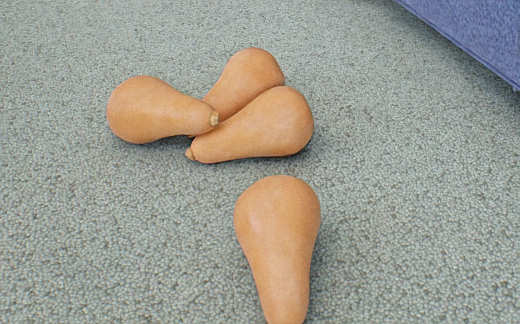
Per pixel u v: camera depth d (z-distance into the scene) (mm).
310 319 465
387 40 871
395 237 539
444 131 679
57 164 623
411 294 486
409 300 481
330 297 483
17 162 625
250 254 475
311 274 502
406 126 687
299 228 477
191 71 789
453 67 805
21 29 890
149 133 620
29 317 464
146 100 618
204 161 616
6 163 623
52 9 952
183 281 495
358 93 746
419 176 612
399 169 621
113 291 486
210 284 493
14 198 578
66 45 848
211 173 613
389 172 617
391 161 632
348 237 539
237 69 673
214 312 469
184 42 859
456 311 472
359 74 786
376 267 510
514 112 713
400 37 879
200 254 520
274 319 441
